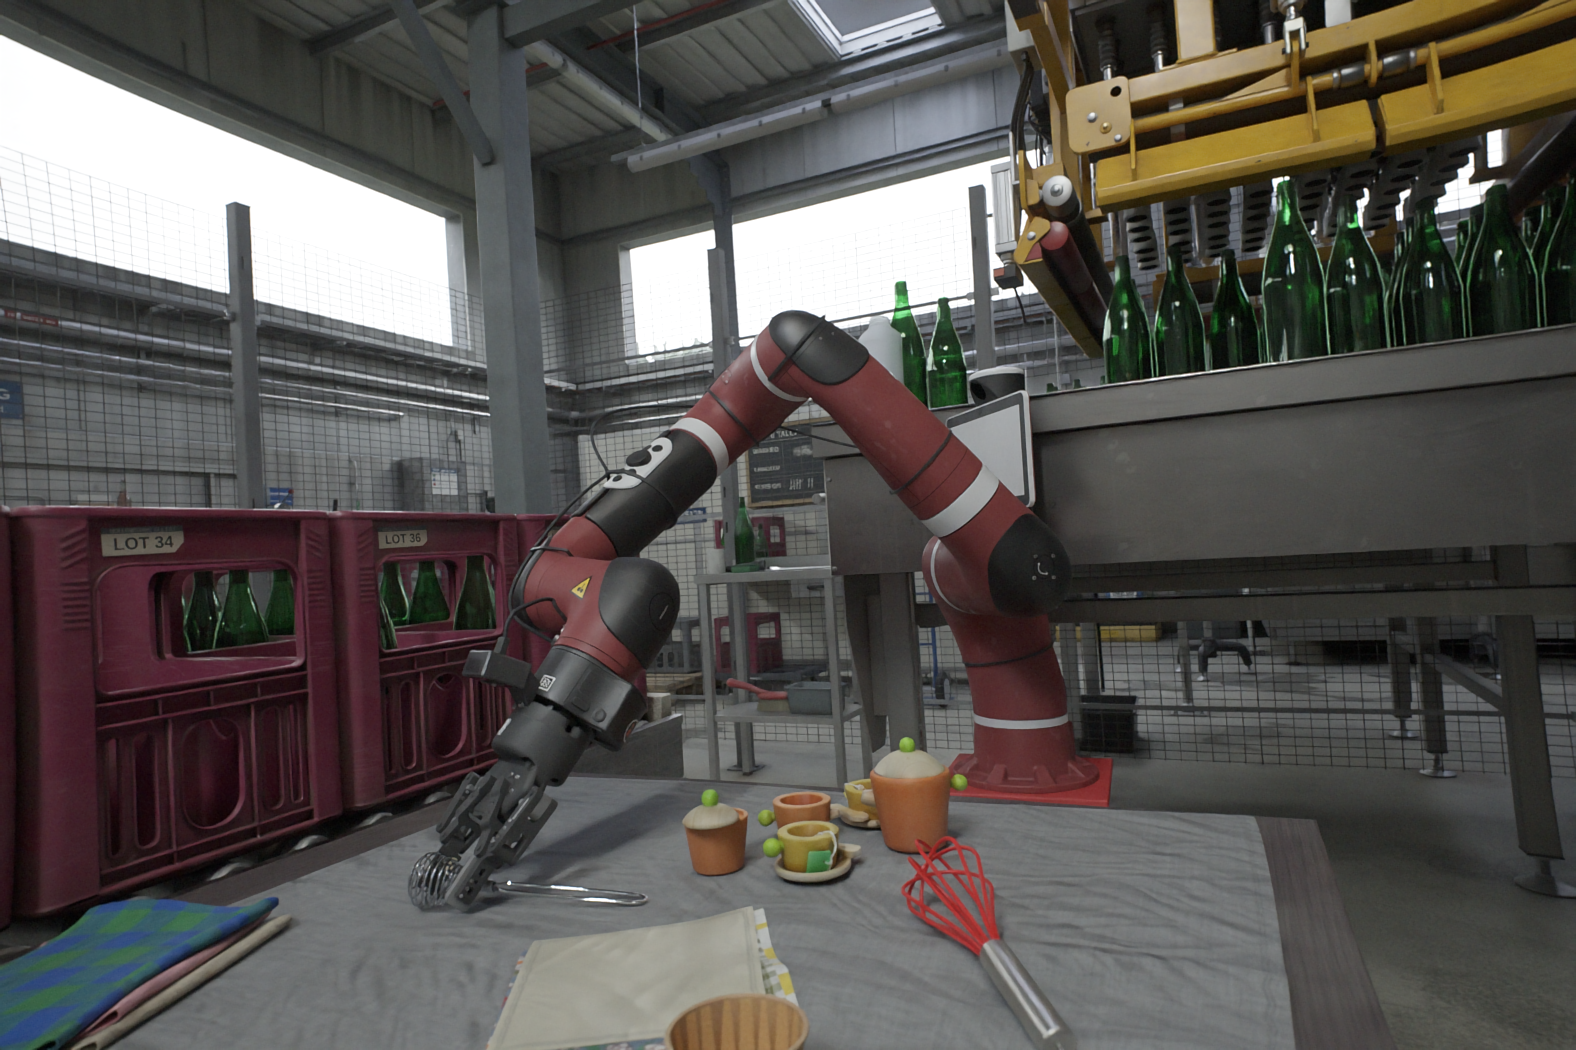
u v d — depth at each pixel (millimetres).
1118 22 1817
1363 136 1443
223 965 658
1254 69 1543
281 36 7662
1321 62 1524
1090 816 898
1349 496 1299
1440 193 2314
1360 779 3216
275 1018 586
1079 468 1455
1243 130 1555
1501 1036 1647
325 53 7881
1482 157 2241
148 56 6646
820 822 798
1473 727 3882
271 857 990
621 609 855
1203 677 5448
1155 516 1408
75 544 809
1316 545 1317
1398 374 1248
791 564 3715
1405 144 1438
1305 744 3768
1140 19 1811
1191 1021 516
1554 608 1352
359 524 1079
